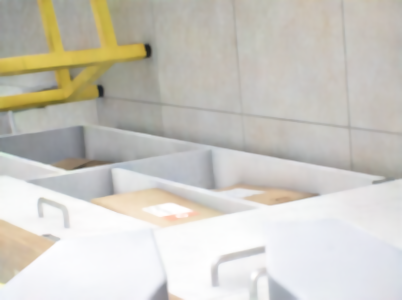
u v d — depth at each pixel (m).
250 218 1.821
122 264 0.154
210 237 1.711
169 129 3.170
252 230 1.734
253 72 2.730
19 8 4.079
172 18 3.056
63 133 3.388
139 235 0.166
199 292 1.416
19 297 0.145
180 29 3.025
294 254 0.153
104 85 3.518
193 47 2.976
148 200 2.279
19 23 4.102
